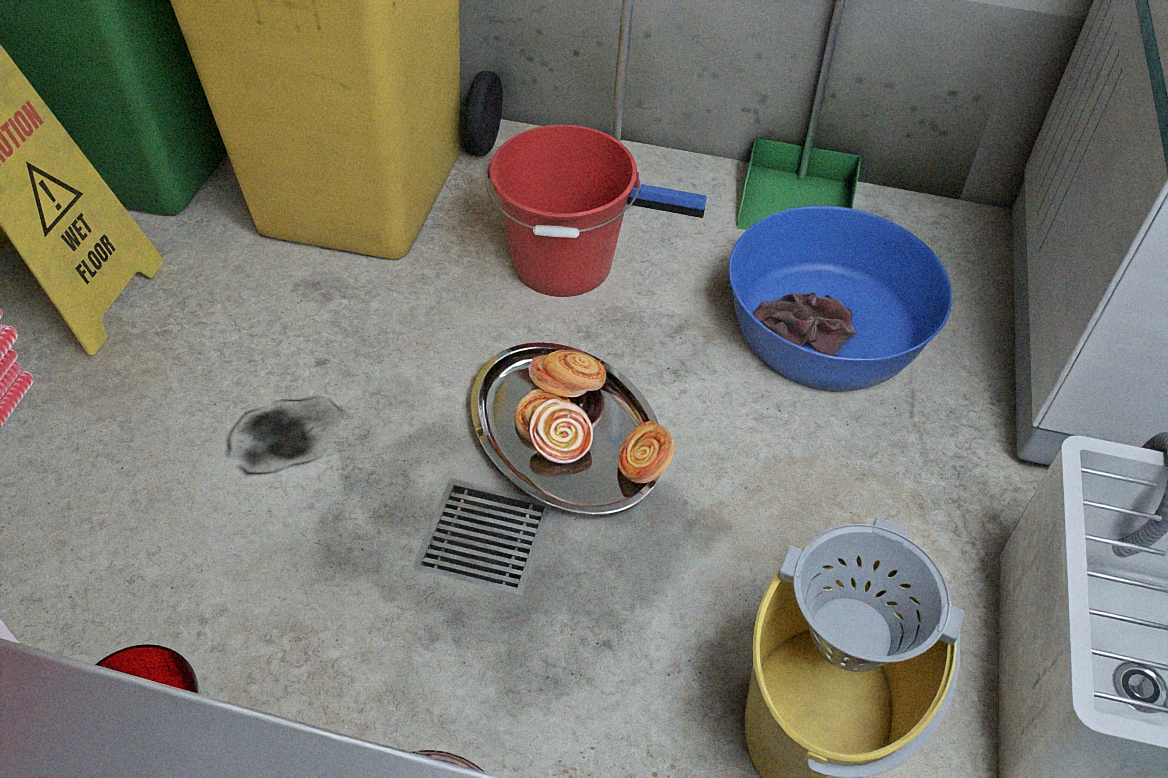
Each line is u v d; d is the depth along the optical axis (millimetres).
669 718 1661
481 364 2137
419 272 2308
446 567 1833
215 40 1942
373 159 2088
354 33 1857
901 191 2529
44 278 2003
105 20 1984
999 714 1664
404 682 1690
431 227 2405
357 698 1670
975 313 2264
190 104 2323
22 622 1740
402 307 2237
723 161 2587
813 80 2377
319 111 2021
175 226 2390
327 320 2208
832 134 2470
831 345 2182
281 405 2056
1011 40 2189
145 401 2055
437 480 1949
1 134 1900
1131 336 1685
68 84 2139
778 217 2241
